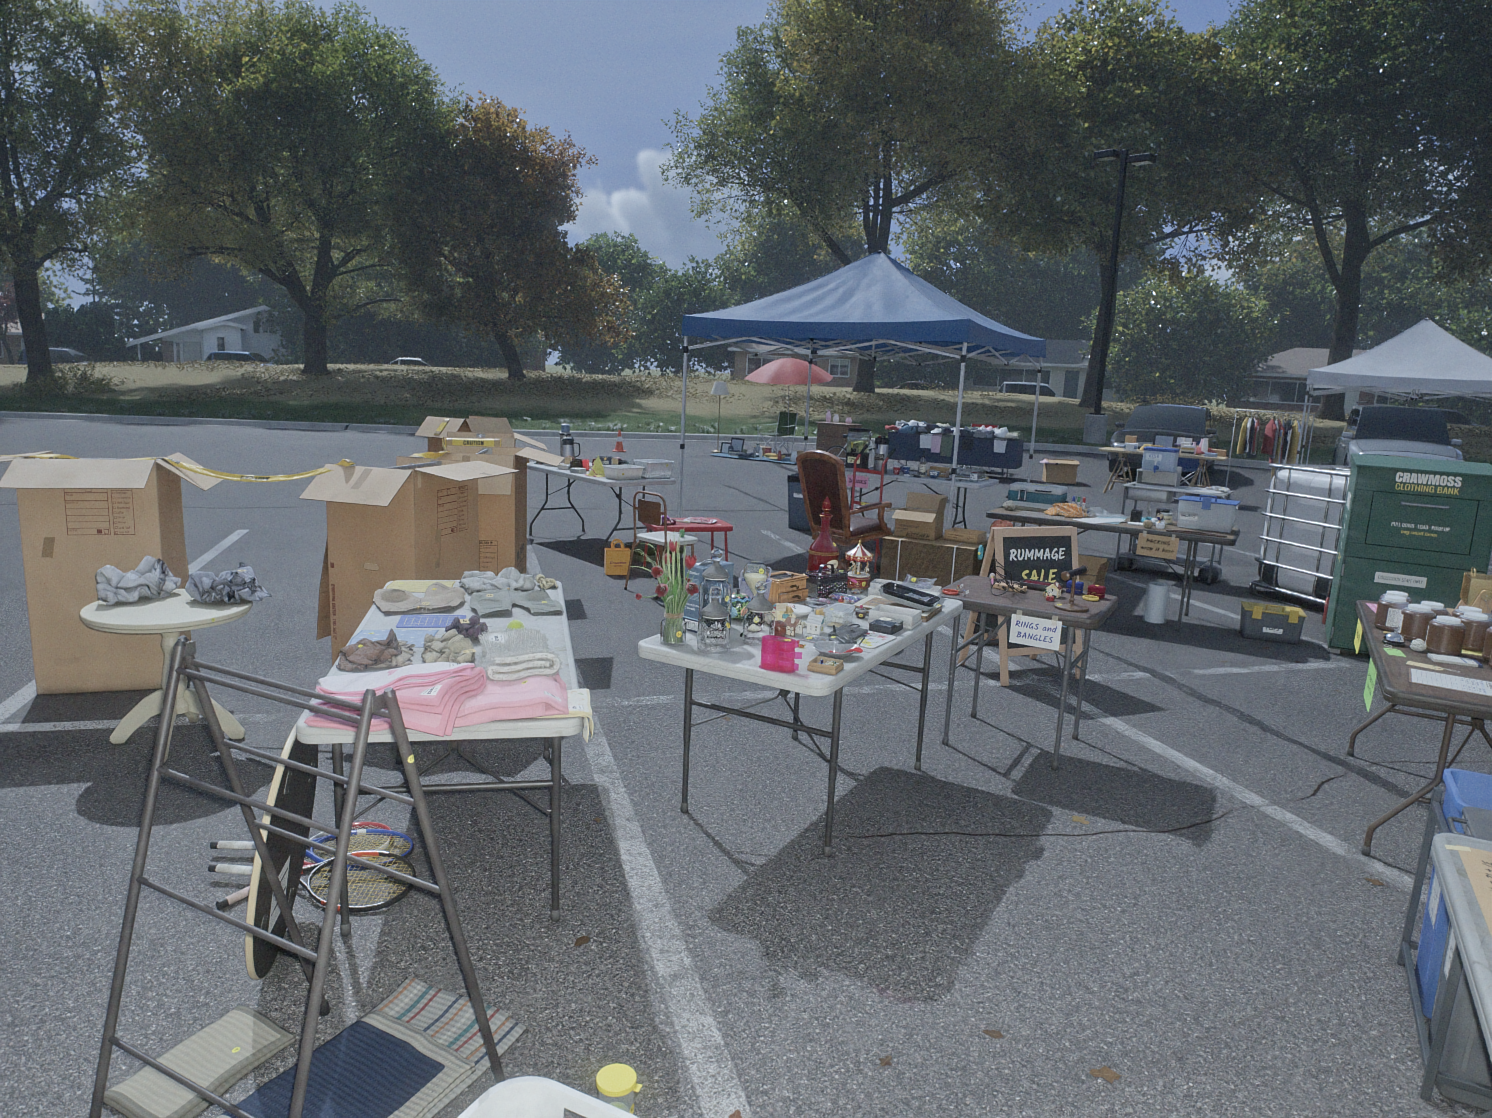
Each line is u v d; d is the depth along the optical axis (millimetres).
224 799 3649
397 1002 2506
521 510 6175
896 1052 2439
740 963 2790
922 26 32468
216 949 2713
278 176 31140
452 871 3220
